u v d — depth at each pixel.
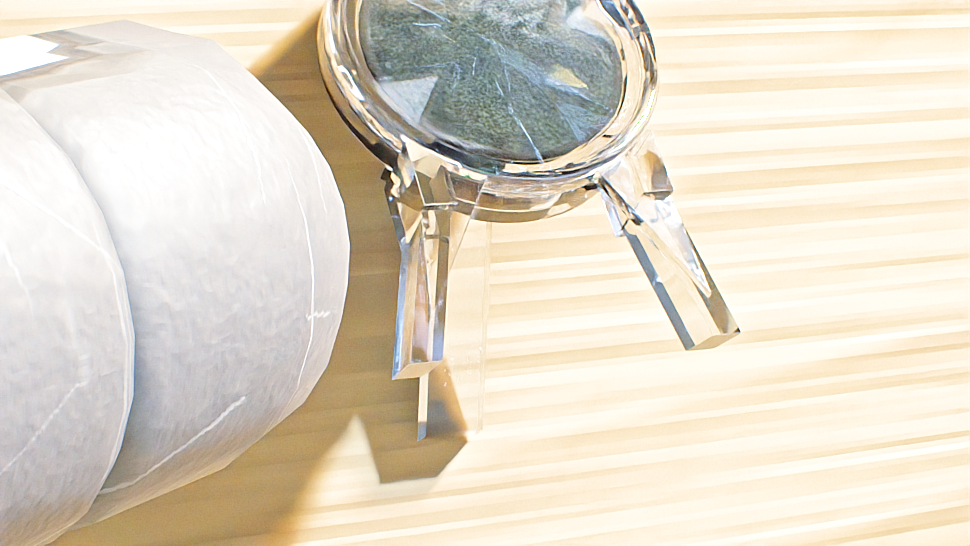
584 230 0.173
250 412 0.065
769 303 0.181
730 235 0.179
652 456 0.179
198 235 0.061
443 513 0.171
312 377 0.068
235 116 0.065
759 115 0.178
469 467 0.172
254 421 0.066
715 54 0.176
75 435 0.057
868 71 0.182
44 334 0.056
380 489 0.169
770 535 0.185
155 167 0.061
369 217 0.165
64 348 0.056
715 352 0.180
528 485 0.174
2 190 0.056
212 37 0.158
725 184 0.178
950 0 0.185
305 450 0.166
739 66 0.177
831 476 0.187
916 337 0.188
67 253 0.057
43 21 0.152
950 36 0.185
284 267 0.064
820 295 0.183
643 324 0.177
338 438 0.167
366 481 0.168
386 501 0.169
